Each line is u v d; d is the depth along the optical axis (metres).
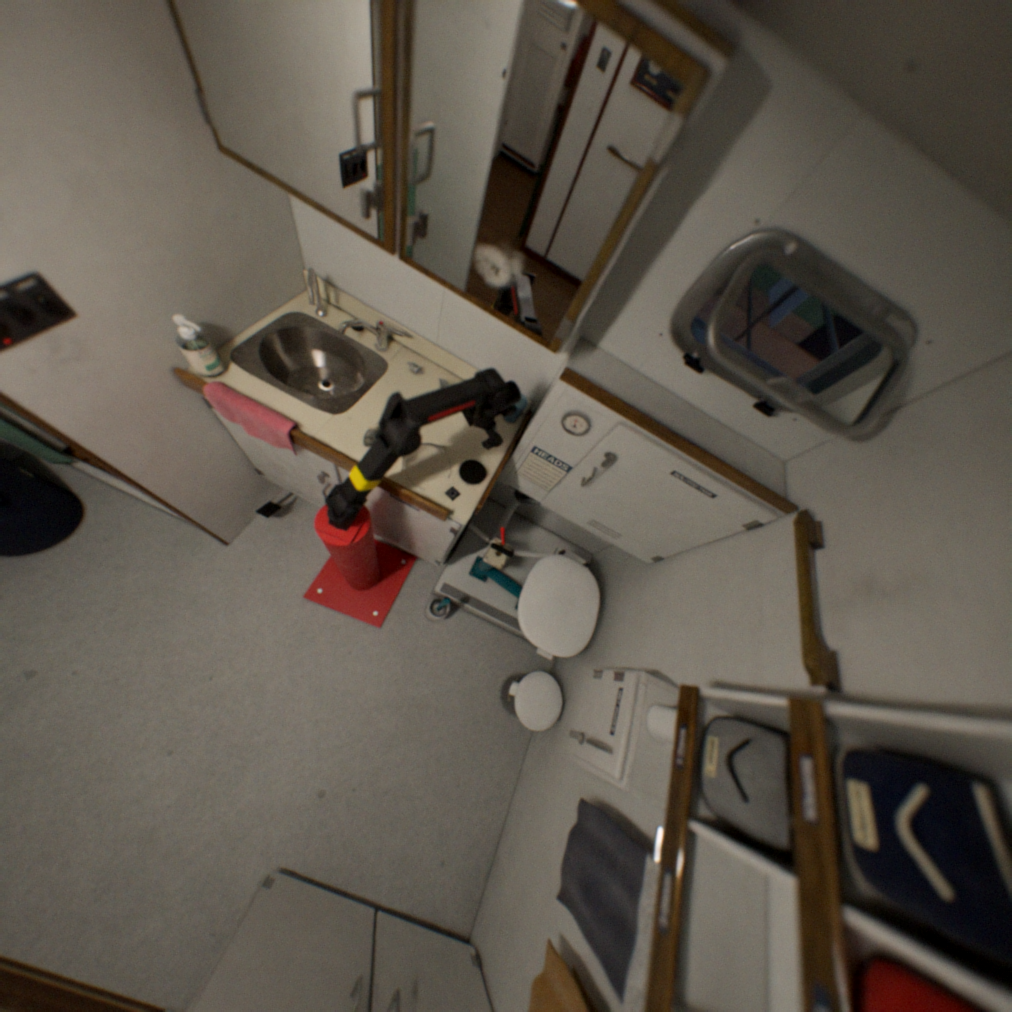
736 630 0.893
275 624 1.451
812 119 0.530
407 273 1.003
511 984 0.976
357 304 1.150
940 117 0.407
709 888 0.558
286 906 0.996
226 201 0.814
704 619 1.008
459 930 1.252
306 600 1.524
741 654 0.846
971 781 0.393
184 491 1.140
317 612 1.518
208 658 1.336
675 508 1.057
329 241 1.015
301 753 1.311
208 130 0.715
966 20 0.262
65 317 0.657
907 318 0.663
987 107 0.338
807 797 0.435
